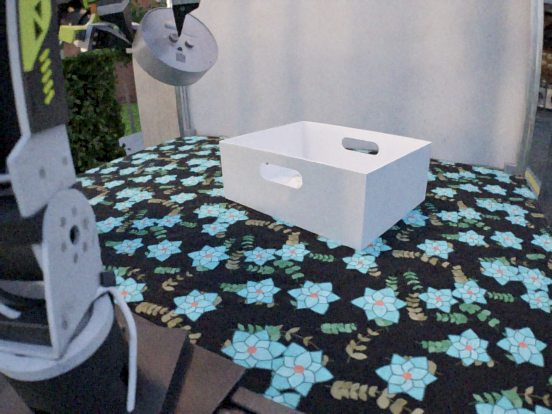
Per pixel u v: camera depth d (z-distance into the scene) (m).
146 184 0.796
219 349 0.331
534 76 0.661
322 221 0.524
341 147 0.749
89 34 0.424
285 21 0.946
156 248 0.518
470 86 0.780
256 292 0.415
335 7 0.861
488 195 0.663
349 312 0.375
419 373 0.287
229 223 0.589
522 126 0.736
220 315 0.378
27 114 0.141
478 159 0.858
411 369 0.293
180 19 0.417
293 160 0.523
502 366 0.277
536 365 0.268
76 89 2.031
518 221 0.549
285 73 1.021
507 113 0.770
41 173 0.157
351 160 0.743
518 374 0.264
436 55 0.798
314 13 0.903
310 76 0.999
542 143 4.346
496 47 0.713
